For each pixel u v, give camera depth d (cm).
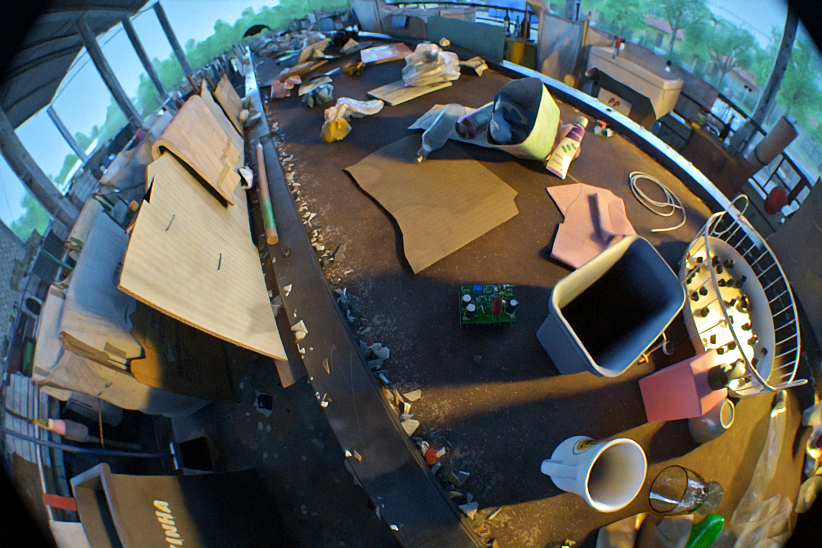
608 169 57.4
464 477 29.6
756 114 203.3
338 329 40.0
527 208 52.7
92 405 179.3
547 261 45.7
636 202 50.8
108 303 55.0
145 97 2637.4
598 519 22.2
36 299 130.1
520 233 49.6
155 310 83.2
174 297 21.0
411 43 135.1
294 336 40.1
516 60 171.9
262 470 96.1
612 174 56.3
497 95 54.2
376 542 77.0
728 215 42.3
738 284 34.2
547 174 57.7
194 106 42.7
